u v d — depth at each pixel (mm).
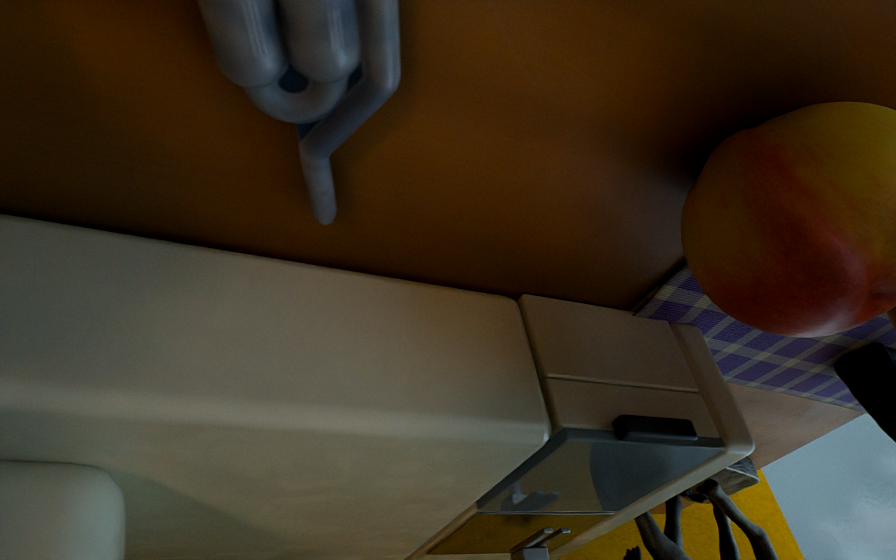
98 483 195
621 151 220
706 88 202
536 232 250
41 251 197
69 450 190
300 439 204
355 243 241
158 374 186
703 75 198
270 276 228
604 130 211
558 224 247
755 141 189
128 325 192
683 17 180
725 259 192
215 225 224
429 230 241
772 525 743
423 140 205
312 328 220
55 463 195
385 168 213
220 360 197
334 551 314
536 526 319
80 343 182
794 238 173
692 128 216
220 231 226
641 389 268
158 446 195
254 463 215
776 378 390
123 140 190
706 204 199
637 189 237
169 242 221
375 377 217
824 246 170
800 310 182
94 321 189
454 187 224
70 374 175
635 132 214
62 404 172
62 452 191
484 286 274
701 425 267
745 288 190
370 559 335
